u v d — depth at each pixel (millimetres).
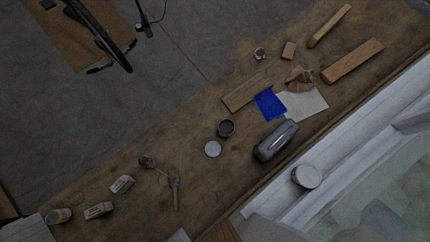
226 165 1356
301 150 1292
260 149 1229
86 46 2578
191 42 2608
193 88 2461
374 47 1514
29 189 2197
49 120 2364
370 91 1383
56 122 2359
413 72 1014
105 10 2697
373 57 1539
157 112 2389
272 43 1573
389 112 969
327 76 1466
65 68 2512
